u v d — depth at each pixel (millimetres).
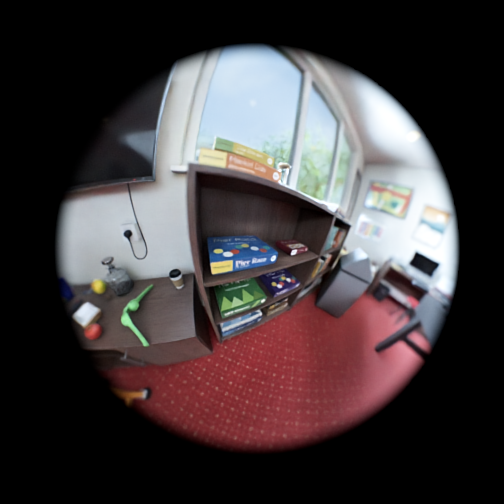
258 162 234
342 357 477
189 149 311
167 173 288
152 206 312
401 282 860
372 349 447
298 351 587
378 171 1017
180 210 395
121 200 213
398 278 919
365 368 324
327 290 928
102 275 229
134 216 277
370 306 981
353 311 940
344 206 1405
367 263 611
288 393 308
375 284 1105
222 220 505
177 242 451
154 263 416
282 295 690
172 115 163
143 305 276
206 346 398
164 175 285
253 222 606
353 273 713
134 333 169
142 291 329
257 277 839
